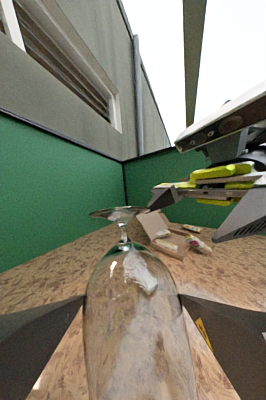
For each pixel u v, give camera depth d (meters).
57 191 0.454
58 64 0.890
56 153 0.439
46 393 0.125
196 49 0.193
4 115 0.310
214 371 0.135
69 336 0.175
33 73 0.466
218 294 0.233
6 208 0.328
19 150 0.343
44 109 0.510
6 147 0.319
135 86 1.191
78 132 0.672
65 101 0.590
